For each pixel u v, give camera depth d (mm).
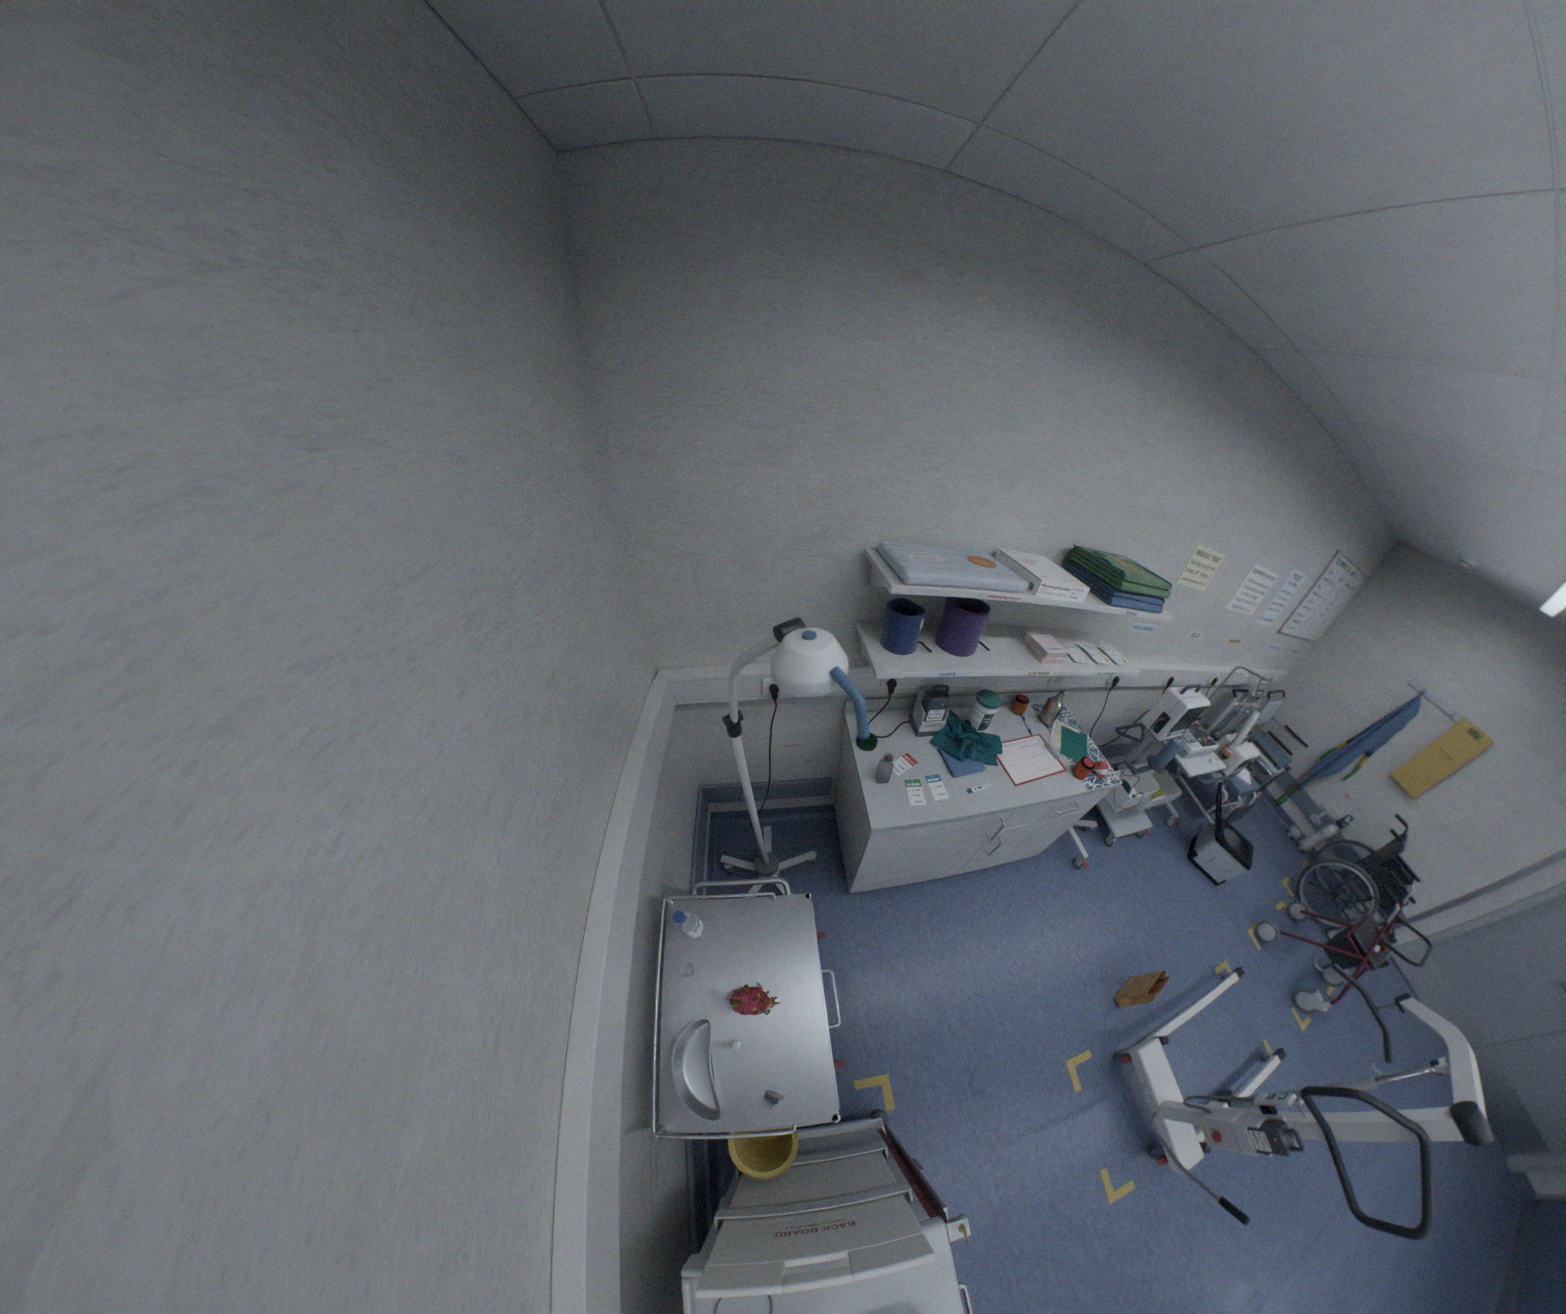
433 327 183
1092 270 429
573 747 646
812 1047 664
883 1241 305
